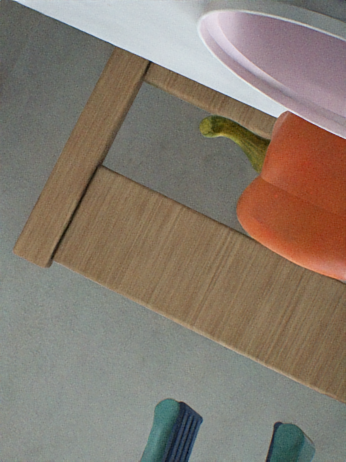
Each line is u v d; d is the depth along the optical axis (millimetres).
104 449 998
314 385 856
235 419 985
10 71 1079
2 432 1016
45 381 1019
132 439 996
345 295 862
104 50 1073
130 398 1004
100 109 896
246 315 869
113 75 898
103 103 896
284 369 861
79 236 892
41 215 890
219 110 892
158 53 557
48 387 1018
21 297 1038
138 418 999
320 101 264
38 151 1063
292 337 863
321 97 264
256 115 888
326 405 975
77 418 1008
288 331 864
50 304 1033
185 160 1039
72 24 587
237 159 1032
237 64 258
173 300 877
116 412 1003
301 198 447
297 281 868
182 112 1049
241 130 477
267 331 866
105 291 1027
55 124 1066
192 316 874
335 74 264
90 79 1069
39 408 1015
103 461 996
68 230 894
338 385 854
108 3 510
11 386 1023
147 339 1012
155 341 1011
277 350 863
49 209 890
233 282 874
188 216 884
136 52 578
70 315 1028
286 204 449
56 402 1014
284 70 262
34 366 1023
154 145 1047
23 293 1039
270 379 988
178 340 1008
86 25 574
